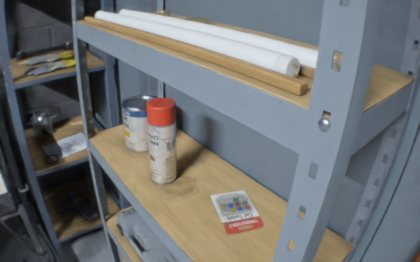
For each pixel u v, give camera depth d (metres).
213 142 0.874
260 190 0.714
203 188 0.714
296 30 0.562
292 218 0.292
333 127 0.232
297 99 0.270
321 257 0.521
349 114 0.222
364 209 0.515
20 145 1.107
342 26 0.203
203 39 0.404
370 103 0.273
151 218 0.620
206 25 0.494
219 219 0.620
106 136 0.915
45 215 1.289
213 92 0.347
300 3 0.537
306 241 0.282
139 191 0.690
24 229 1.337
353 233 0.544
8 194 0.976
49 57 1.277
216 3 0.719
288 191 0.684
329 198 0.266
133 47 0.485
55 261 1.355
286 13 0.569
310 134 0.252
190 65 0.370
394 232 0.478
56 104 1.638
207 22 0.662
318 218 0.268
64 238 1.406
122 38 0.513
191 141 0.914
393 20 0.404
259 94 0.291
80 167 1.886
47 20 1.424
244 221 0.615
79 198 1.635
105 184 1.859
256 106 0.299
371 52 0.213
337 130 0.229
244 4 0.649
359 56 0.199
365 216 0.515
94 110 1.790
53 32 1.472
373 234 0.518
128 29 0.528
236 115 0.325
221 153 0.857
